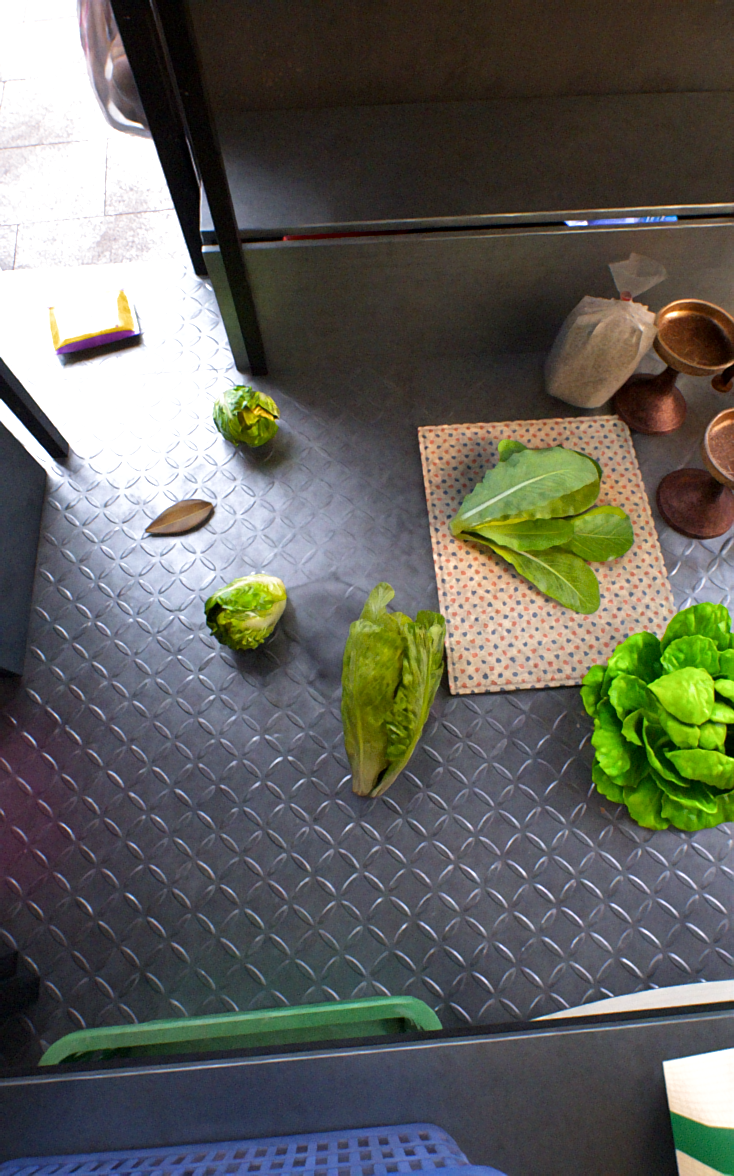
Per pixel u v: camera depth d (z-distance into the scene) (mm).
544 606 825
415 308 874
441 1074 428
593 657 802
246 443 872
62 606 830
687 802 695
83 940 694
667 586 836
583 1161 411
